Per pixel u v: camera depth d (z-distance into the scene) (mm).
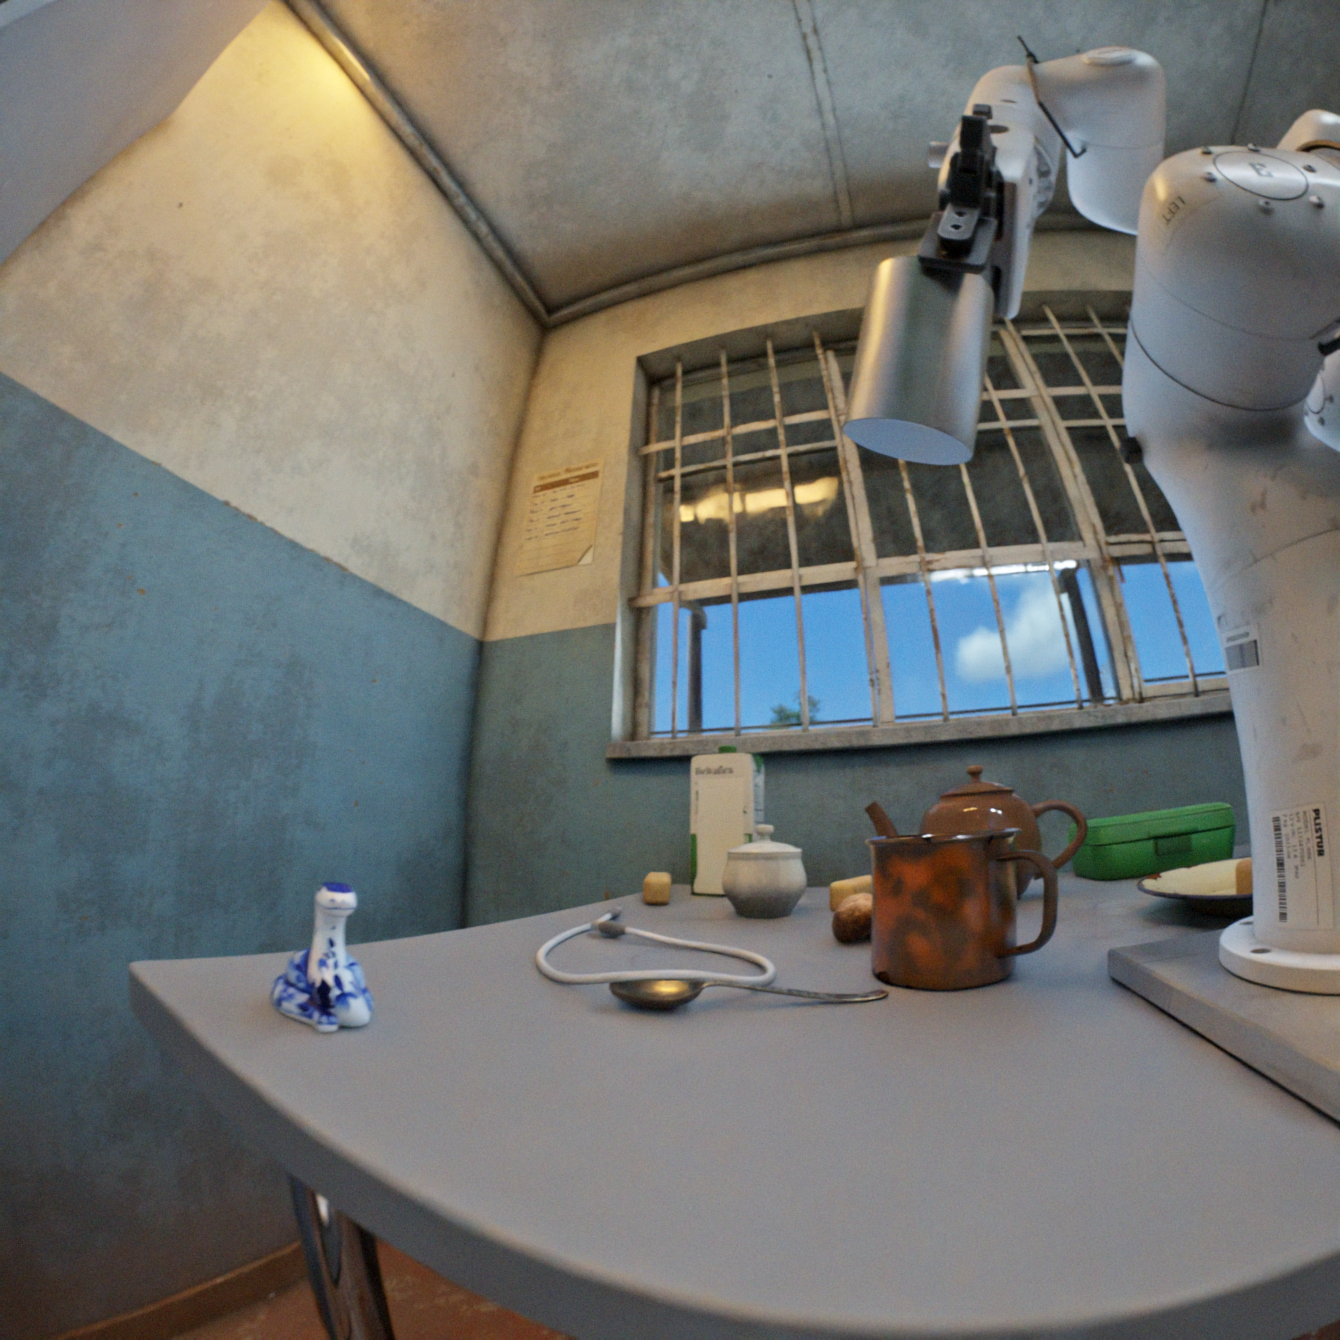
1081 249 904
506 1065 151
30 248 232
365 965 241
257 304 590
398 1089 121
